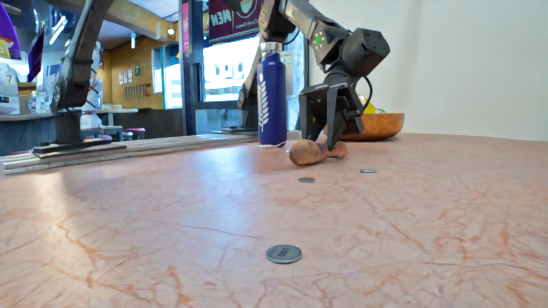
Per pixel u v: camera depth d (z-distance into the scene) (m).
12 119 1.991
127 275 0.162
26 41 3.596
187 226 0.239
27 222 0.219
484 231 0.199
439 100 1.087
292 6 0.709
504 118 0.921
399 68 1.167
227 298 0.144
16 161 0.450
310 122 0.551
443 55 1.055
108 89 7.478
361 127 0.603
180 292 0.148
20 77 4.947
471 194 0.302
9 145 2.238
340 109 0.539
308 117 0.548
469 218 0.233
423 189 0.334
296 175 0.422
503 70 0.891
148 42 6.206
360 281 0.156
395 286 0.148
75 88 0.563
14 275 0.142
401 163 0.502
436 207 0.270
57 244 0.188
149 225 0.242
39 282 0.134
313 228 0.230
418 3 1.079
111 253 0.189
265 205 0.289
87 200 0.310
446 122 1.080
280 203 0.294
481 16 0.906
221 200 0.308
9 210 0.249
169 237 0.218
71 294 0.128
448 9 1.002
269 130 0.739
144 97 6.502
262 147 0.663
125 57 6.927
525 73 0.843
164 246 0.203
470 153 0.596
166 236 0.220
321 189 0.344
